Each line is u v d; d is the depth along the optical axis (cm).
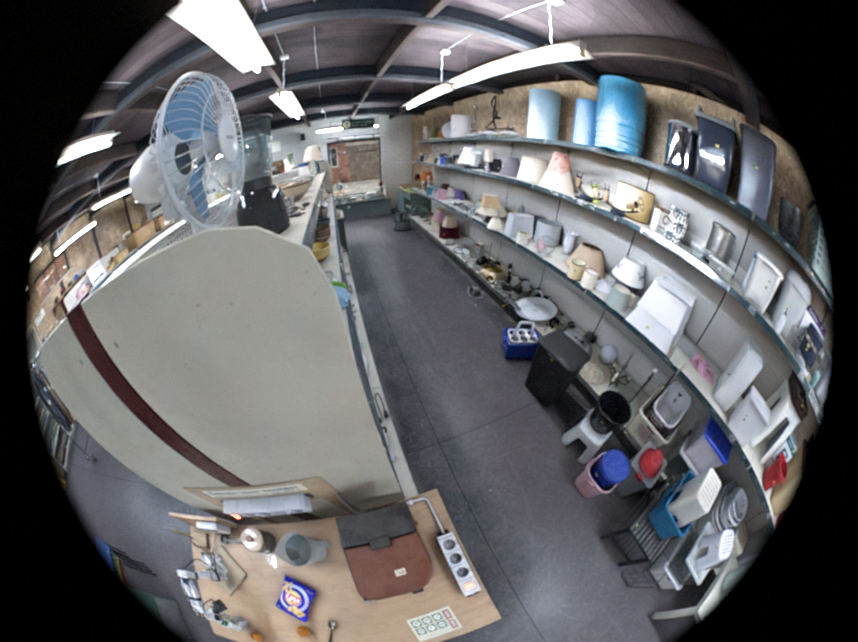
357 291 342.5
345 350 29.3
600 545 96.4
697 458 83.5
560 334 187.1
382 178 669.4
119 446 18.7
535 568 95.1
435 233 482.8
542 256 223.5
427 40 129.9
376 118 543.6
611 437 165.9
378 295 334.3
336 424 37.9
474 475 154.5
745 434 46.6
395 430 165.1
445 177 496.0
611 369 204.5
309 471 45.9
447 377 226.9
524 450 167.8
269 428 32.8
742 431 49.8
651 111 96.9
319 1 45.8
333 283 101.9
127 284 12.1
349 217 645.5
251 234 17.4
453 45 138.3
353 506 74.5
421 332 276.0
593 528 108.8
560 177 189.0
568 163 182.9
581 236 223.7
